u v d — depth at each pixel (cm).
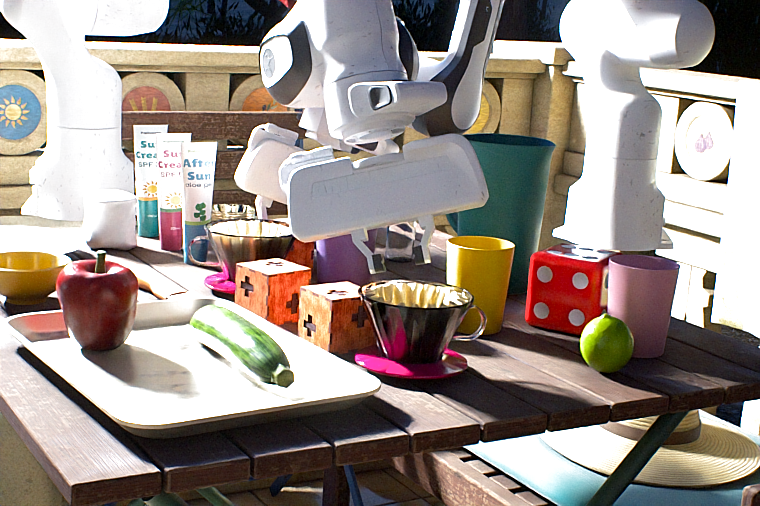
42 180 186.3
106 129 185.2
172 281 152.9
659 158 261.9
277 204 246.4
